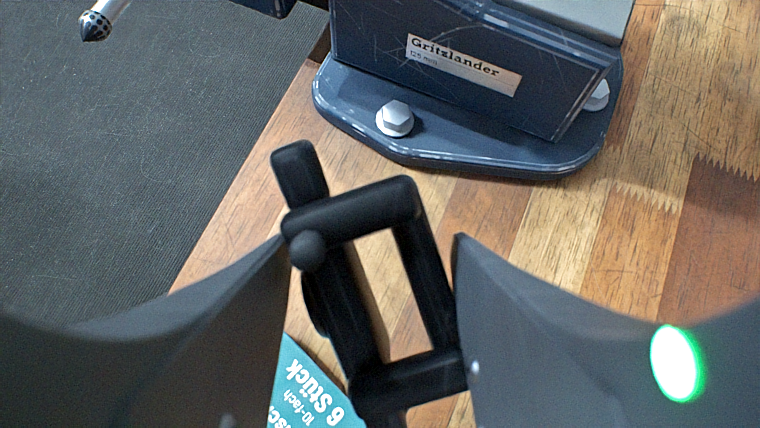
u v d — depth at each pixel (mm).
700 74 345
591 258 297
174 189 1205
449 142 302
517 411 89
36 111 1265
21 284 1115
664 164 320
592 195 311
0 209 1173
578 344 66
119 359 54
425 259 133
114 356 53
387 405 135
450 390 134
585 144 305
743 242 304
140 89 1296
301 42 1363
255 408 110
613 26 233
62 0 1386
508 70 263
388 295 285
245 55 1343
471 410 266
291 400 247
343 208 122
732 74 346
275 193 304
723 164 322
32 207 1177
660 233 304
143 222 1174
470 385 126
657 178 317
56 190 1194
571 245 299
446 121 307
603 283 292
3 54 1320
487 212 305
